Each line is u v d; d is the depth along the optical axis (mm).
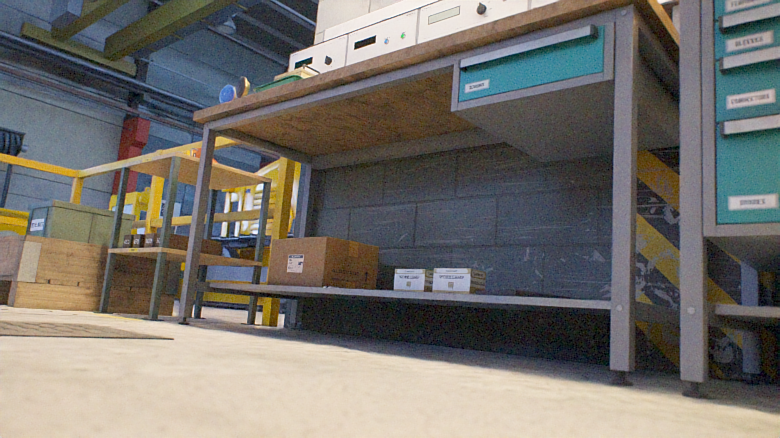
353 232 2717
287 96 2097
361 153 2673
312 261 2198
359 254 2277
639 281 1845
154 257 2967
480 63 1575
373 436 497
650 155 1893
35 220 3595
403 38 2364
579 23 1407
